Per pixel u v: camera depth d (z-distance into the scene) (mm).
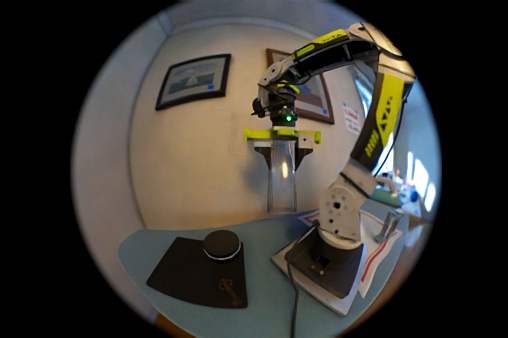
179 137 356
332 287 52
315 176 474
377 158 57
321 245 108
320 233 119
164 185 370
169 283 58
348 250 72
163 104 287
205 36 238
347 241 80
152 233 157
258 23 243
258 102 224
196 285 76
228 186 418
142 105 271
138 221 317
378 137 52
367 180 71
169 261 102
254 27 265
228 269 126
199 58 269
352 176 88
